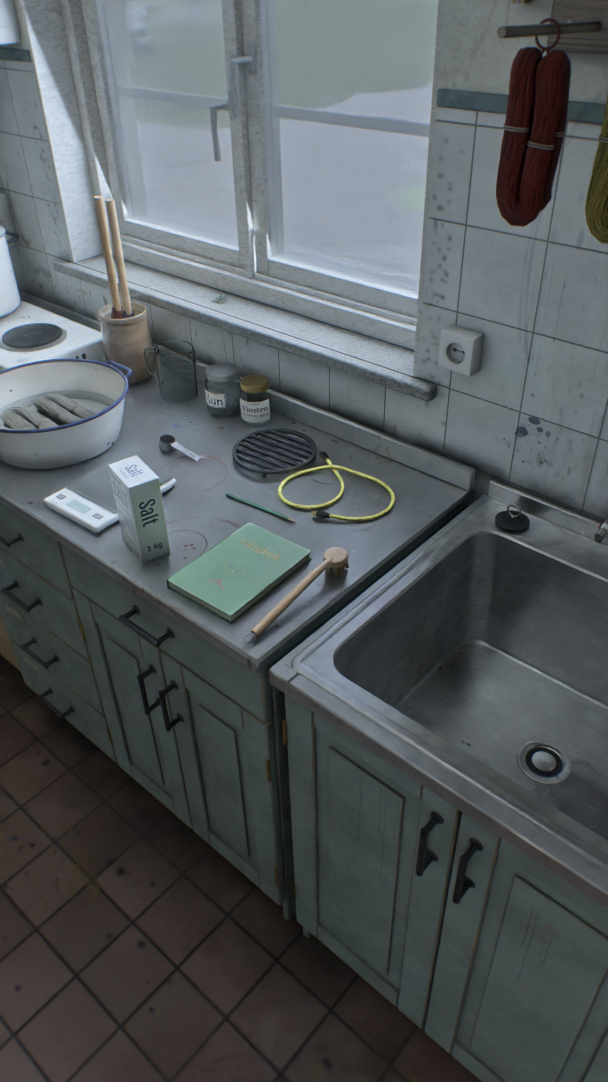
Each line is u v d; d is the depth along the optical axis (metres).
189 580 1.317
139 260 2.106
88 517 1.471
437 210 1.334
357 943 1.491
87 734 2.015
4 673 2.353
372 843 1.261
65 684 1.947
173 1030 1.566
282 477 1.604
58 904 1.778
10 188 2.177
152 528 1.359
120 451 1.699
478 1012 1.294
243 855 1.691
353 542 1.424
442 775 1.021
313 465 1.639
